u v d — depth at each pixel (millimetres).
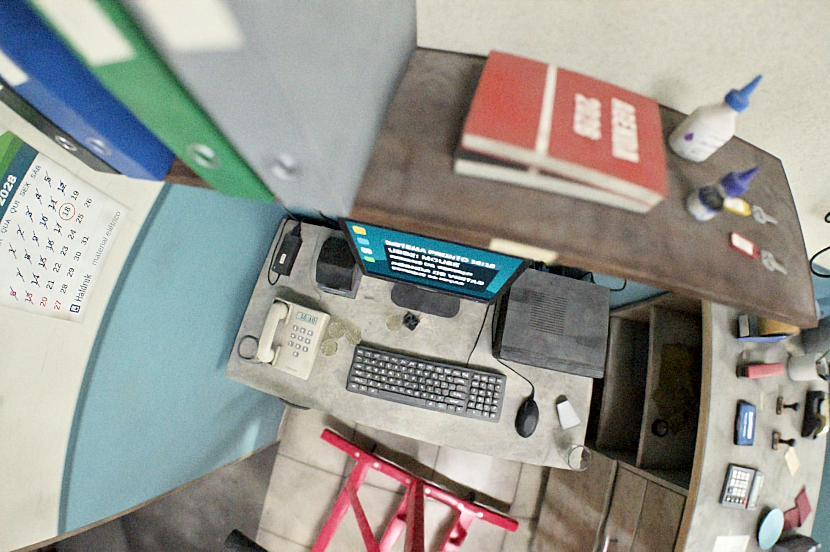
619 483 794
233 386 927
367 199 274
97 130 200
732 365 581
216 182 255
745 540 427
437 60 337
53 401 342
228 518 1252
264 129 167
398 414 763
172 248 593
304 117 156
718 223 261
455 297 848
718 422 540
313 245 923
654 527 583
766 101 240
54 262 336
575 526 897
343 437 1325
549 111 254
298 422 1426
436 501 1295
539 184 268
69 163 329
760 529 417
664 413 807
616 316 1170
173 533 1200
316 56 148
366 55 211
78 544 1090
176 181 305
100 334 441
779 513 422
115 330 475
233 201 763
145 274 532
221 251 761
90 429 417
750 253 246
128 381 514
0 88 138
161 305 588
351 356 814
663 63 268
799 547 334
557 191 271
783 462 481
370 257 672
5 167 231
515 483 1311
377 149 292
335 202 244
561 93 262
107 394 461
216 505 1272
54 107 166
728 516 459
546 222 263
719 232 258
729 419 539
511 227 262
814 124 222
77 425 388
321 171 201
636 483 722
